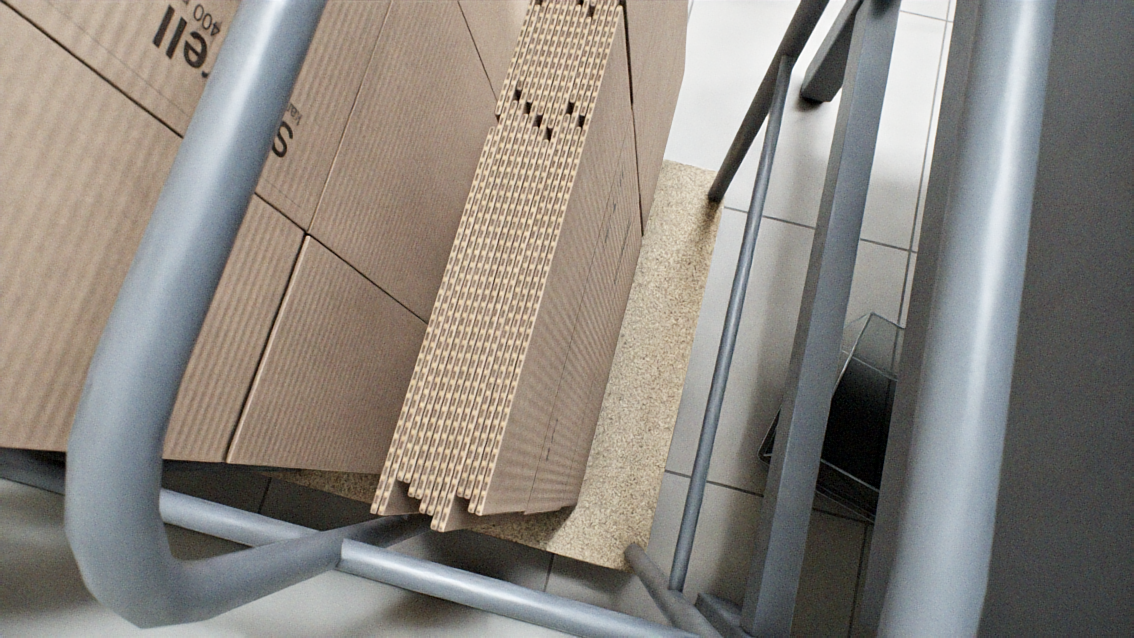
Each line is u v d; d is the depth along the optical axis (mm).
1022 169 150
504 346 338
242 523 299
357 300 503
